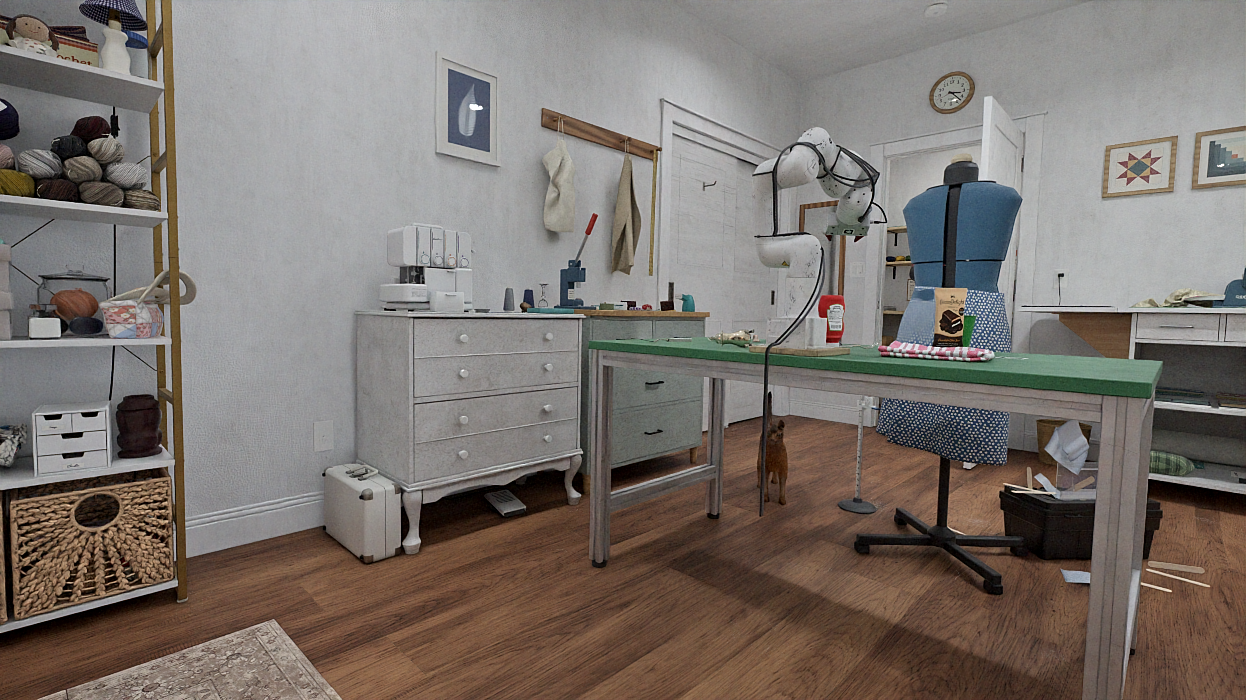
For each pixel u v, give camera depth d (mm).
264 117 1994
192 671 1306
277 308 2055
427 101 2413
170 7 1525
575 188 3022
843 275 4460
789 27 3772
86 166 1429
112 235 1729
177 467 1591
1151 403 1405
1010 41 3681
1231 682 1350
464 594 1687
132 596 1538
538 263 2876
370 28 2231
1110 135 3354
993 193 1855
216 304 1925
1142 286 3276
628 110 3272
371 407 2138
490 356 2139
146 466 1543
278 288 2054
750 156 4220
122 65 1498
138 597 1637
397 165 2337
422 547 2011
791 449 3577
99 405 1521
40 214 1519
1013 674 1361
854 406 4450
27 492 1582
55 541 1429
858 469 2503
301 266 2103
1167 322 2647
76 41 1508
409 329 1906
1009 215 1849
